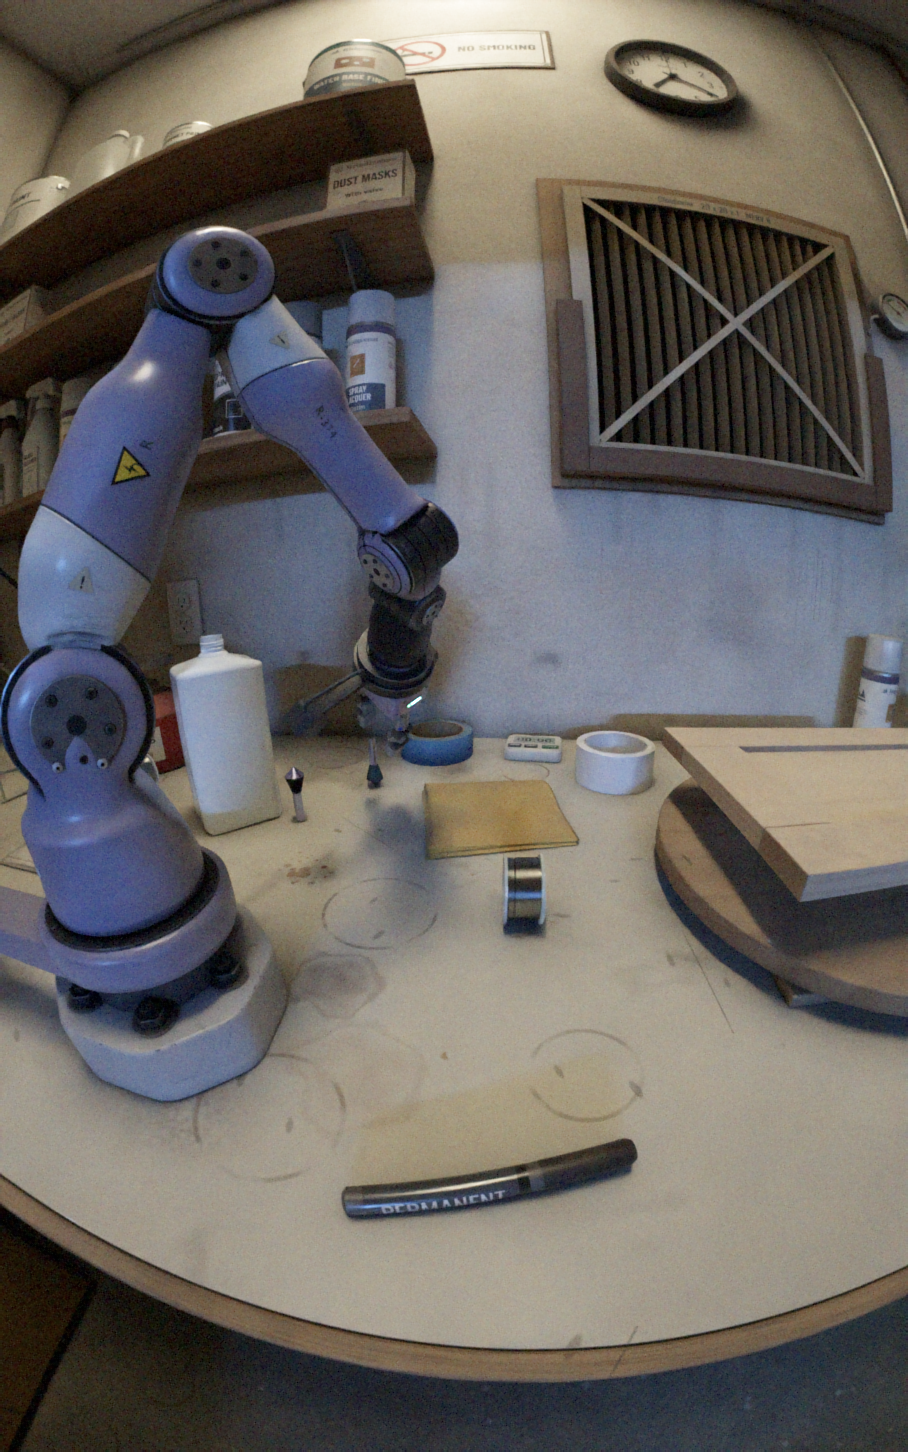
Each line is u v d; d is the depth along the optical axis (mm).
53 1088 189
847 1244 103
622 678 748
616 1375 77
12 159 329
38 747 168
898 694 695
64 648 173
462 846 478
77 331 504
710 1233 134
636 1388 305
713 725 755
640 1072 233
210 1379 287
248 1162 178
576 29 305
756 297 502
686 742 443
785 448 578
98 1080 204
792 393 550
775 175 413
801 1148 163
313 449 242
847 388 530
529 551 704
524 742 719
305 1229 148
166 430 176
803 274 468
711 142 407
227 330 188
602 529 683
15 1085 180
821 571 655
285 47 345
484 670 767
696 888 340
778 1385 220
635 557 690
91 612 176
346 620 764
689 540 672
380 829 520
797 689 719
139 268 575
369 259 507
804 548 649
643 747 621
